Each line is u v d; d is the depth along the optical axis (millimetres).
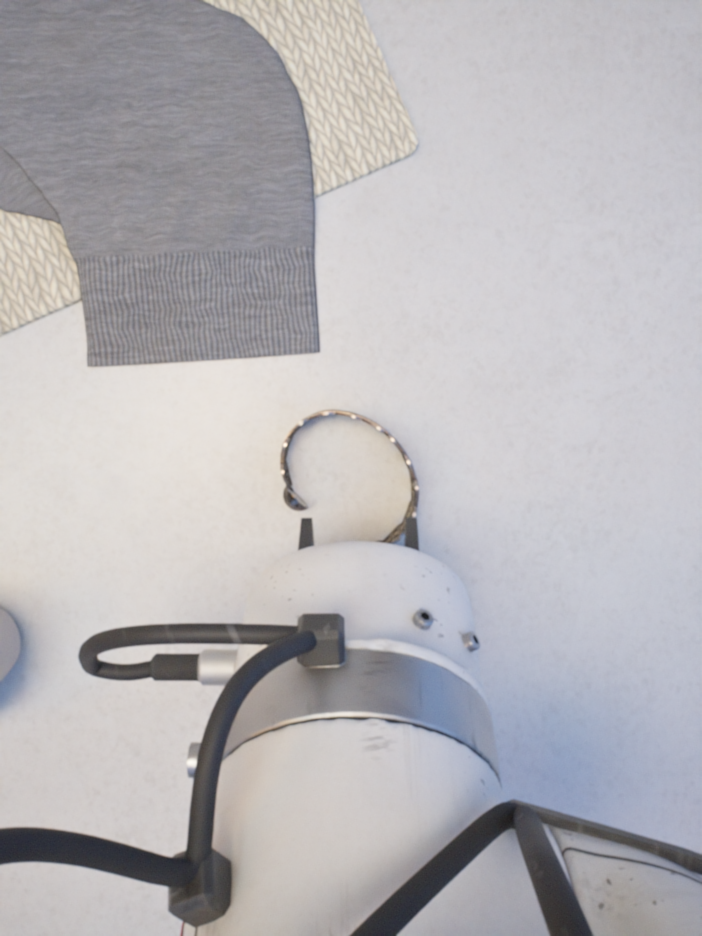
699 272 340
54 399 327
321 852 159
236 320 328
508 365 337
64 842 131
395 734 182
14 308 321
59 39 314
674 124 338
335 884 155
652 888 156
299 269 329
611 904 157
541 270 337
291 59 325
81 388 328
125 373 329
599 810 344
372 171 330
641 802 345
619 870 163
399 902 138
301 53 325
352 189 332
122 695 332
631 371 340
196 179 319
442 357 335
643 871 162
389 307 334
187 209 319
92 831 333
